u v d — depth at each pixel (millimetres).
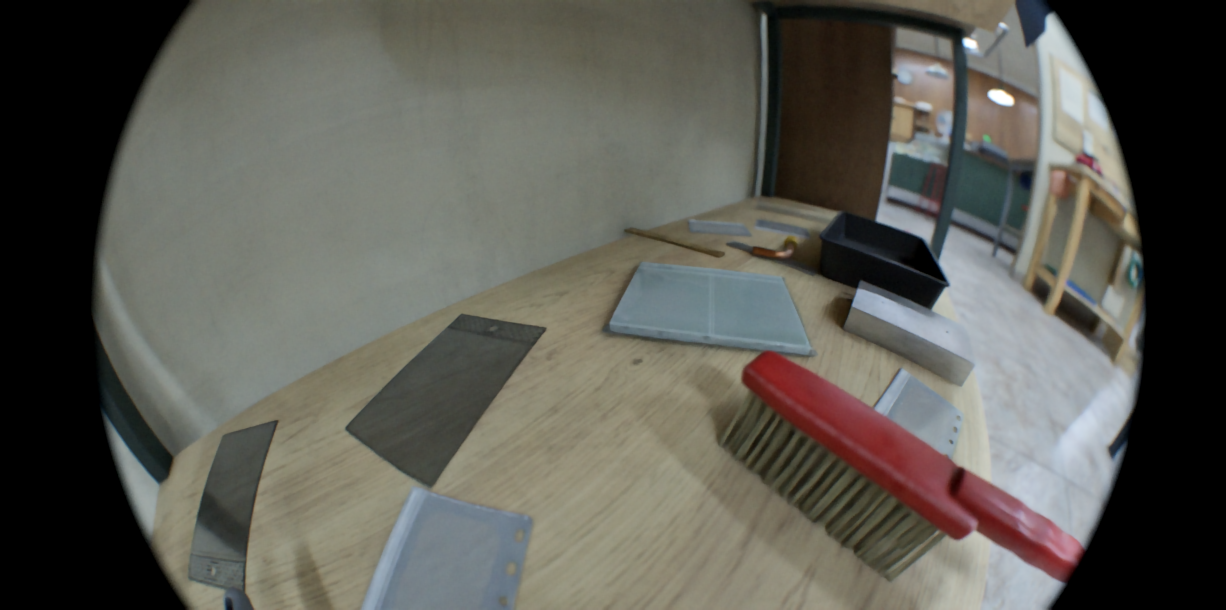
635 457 174
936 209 2010
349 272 262
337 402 197
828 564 97
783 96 793
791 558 107
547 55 326
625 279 386
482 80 286
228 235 131
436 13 202
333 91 171
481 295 364
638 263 430
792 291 348
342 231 241
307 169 186
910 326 220
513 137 351
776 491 143
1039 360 313
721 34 546
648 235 527
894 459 90
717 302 311
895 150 2189
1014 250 1369
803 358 241
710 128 651
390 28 177
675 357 255
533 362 254
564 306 333
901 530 80
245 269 158
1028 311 534
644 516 140
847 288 352
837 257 350
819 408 124
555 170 418
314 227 214
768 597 91
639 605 98
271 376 203
